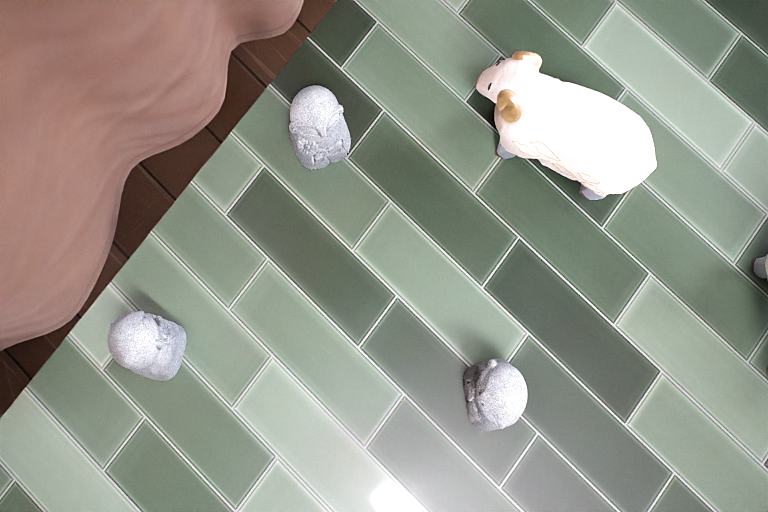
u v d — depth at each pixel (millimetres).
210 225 488
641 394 471
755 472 463
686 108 499
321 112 436
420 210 489
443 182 492
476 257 484
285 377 473
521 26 508
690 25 508
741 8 510
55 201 399
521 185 492
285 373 473
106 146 448
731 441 466
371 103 500
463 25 509
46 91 367
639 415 469
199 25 422
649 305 479
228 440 467
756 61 504
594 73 503
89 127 420
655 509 460
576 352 475
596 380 472
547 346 475
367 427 468
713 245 485
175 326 461
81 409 470
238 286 482
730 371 473
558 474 463
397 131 497
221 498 462
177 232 487
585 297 480
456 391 471
